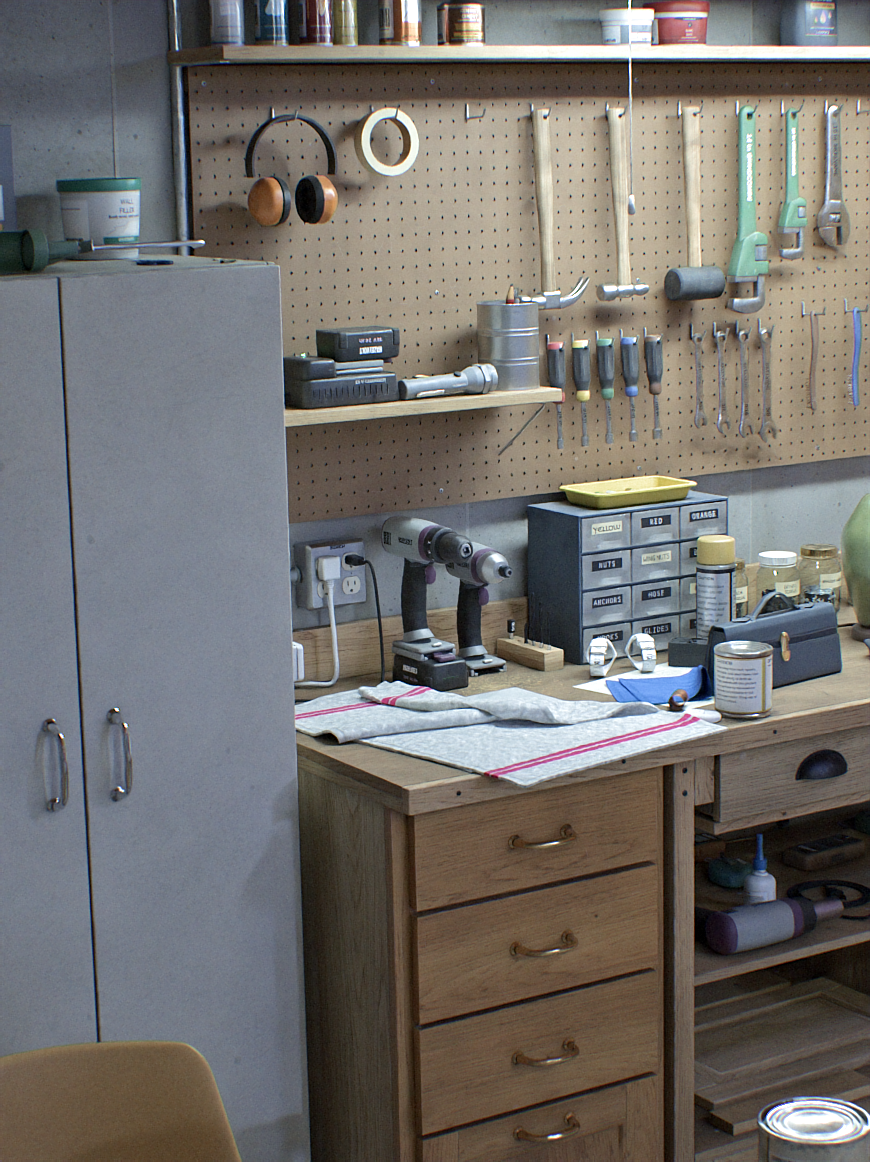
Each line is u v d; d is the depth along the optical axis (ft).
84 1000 10.675
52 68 11.394
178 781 10.766
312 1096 11.754
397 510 12.715
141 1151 8.871
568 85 12.894
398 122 12.198
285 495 10.841
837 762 11.975
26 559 10.207
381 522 12.771
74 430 10.237
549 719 11.484
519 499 13.231
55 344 10.130
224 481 10.663
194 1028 11.004
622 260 13.091
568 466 13.273
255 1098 11.240
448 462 12.843
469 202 12.668
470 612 12.756
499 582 13.242
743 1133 12.235
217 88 11.782
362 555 12.538
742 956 12.134
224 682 10.817
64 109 11.458
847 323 14.216
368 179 12.318
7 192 11.026
